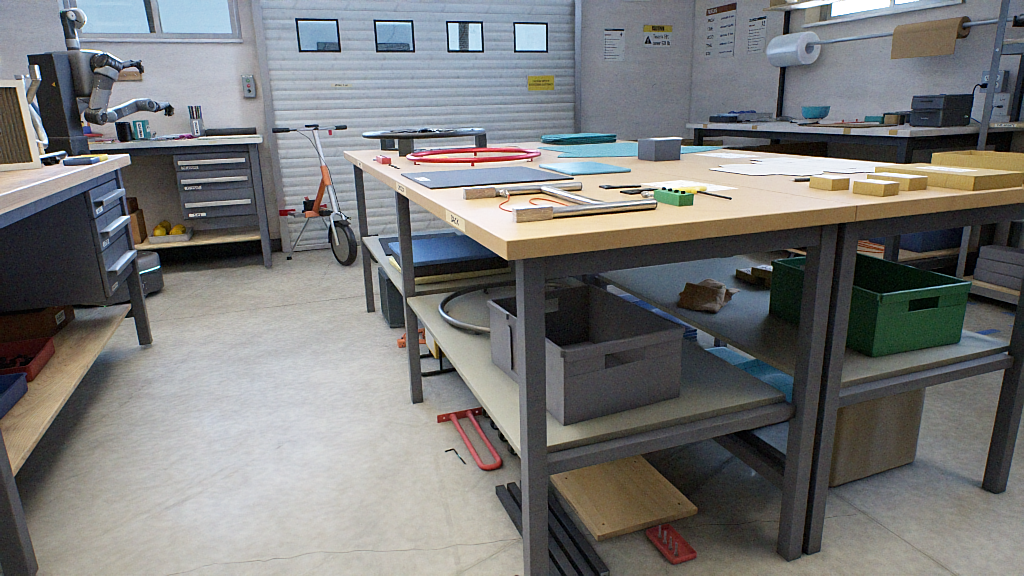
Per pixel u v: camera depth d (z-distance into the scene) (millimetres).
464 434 2132
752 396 1458
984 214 1482
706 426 1367
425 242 2758
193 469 2007
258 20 4569
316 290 3949
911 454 1921
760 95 5179
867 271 2000
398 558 1587
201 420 2324
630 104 5835
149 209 4700
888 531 1636
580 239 1093
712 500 1782
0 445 1439
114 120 3608
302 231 4743
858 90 4318
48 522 1764
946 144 3265
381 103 5036
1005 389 1715
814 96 4670
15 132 2174
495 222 1205
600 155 2575
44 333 2503
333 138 4974
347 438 2170
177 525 1737
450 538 1655
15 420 1861
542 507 1243
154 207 4708
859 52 4276
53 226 2402
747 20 5216
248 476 1960
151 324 3397
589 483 1845
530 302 1123
